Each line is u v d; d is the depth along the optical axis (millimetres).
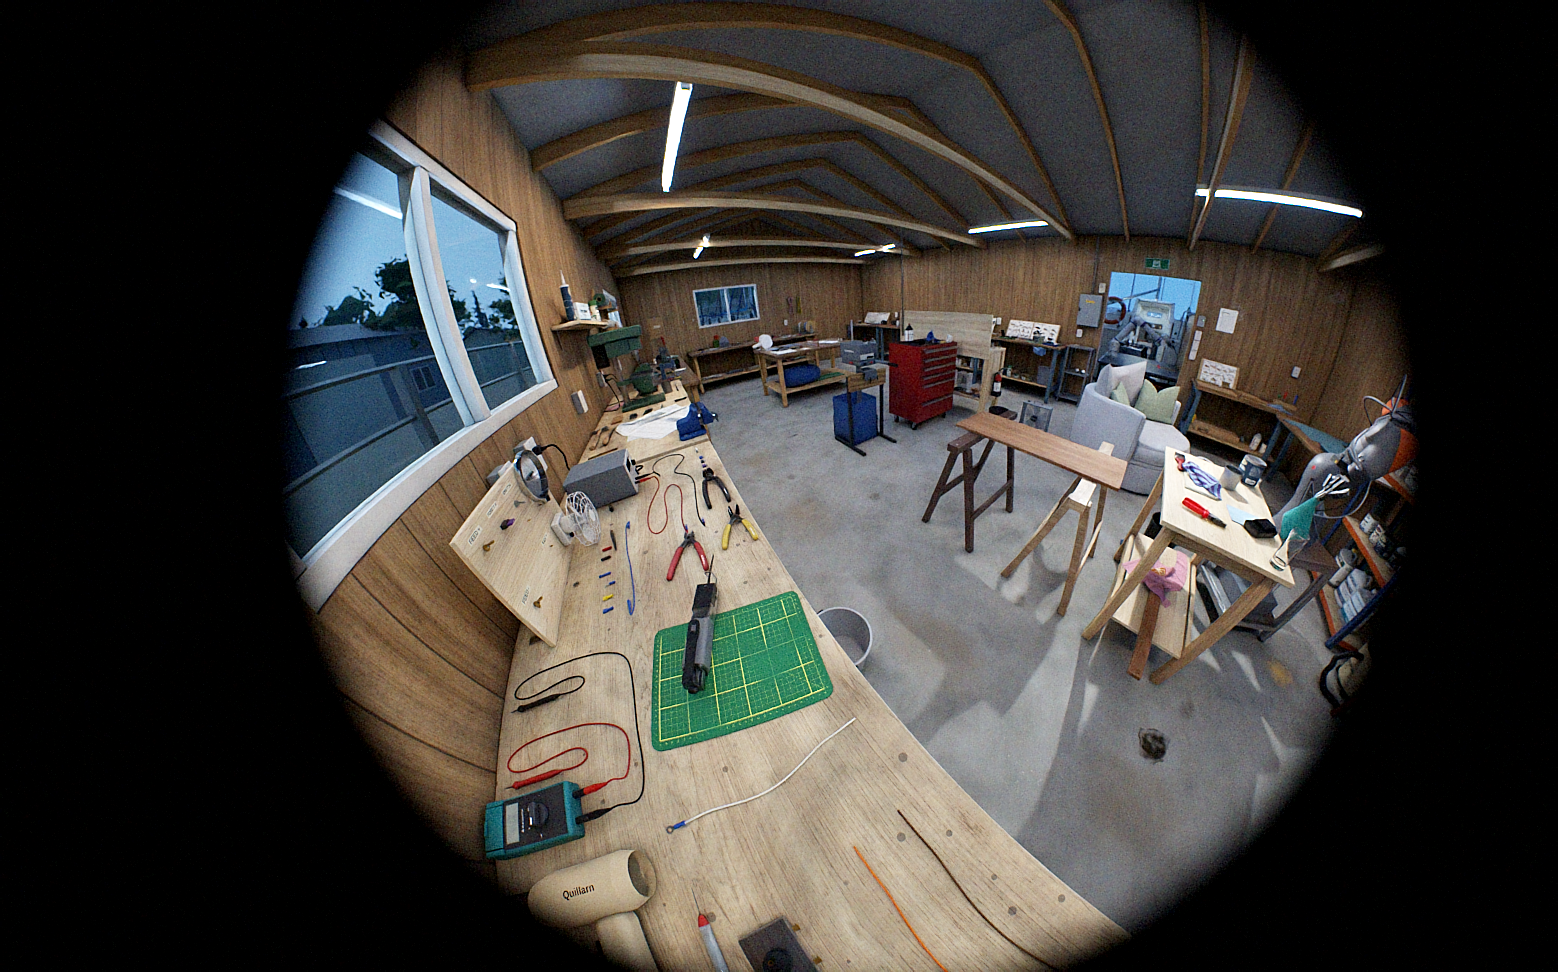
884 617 1302
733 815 202
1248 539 501
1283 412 1383
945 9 702
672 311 4840
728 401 4657
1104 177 1860
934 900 115
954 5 668
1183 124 878
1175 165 1254
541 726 236
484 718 189
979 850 156
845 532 1870
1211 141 837
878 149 2547
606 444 1231
